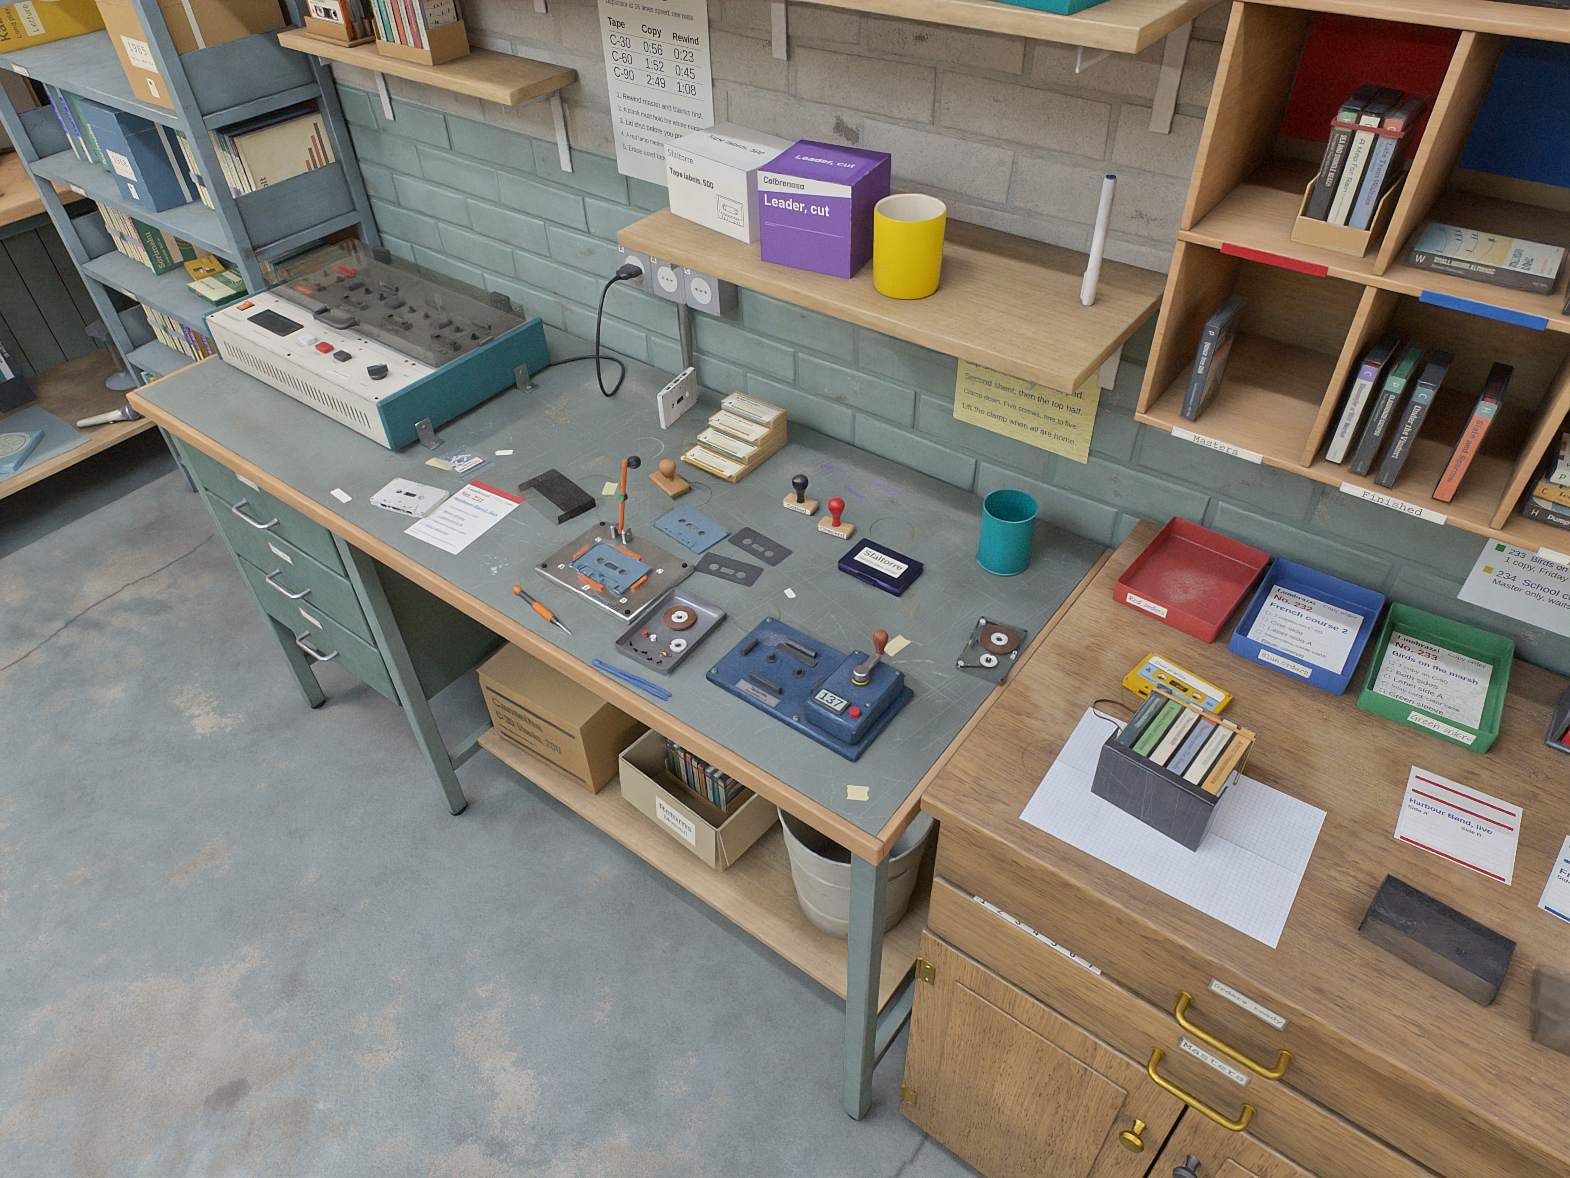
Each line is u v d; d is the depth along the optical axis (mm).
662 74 1503
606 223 1758
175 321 2642
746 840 1847
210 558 2826
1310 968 918
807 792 1159
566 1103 1736
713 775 1888
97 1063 1806
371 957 1941
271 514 1799
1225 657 1200
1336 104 1005
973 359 1102
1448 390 1080
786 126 1426
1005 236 1293
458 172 1932
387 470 1644
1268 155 1054
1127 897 975
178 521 2953
